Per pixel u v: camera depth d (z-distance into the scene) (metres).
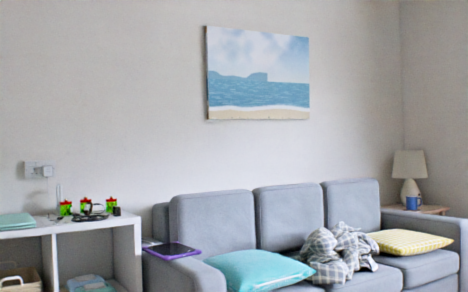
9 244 2.106
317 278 1.988
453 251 2.528
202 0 2.676
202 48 2.672
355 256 2.105
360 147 3.325
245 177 2.813
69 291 2.158
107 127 2.379
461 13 3.081
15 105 2.155
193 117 2.635
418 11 3.404
